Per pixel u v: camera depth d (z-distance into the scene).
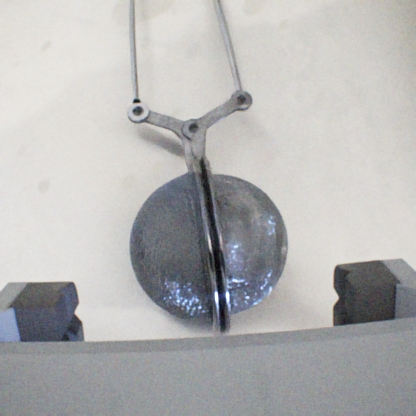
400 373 0.052
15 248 0.186
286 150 0.196
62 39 0.204
